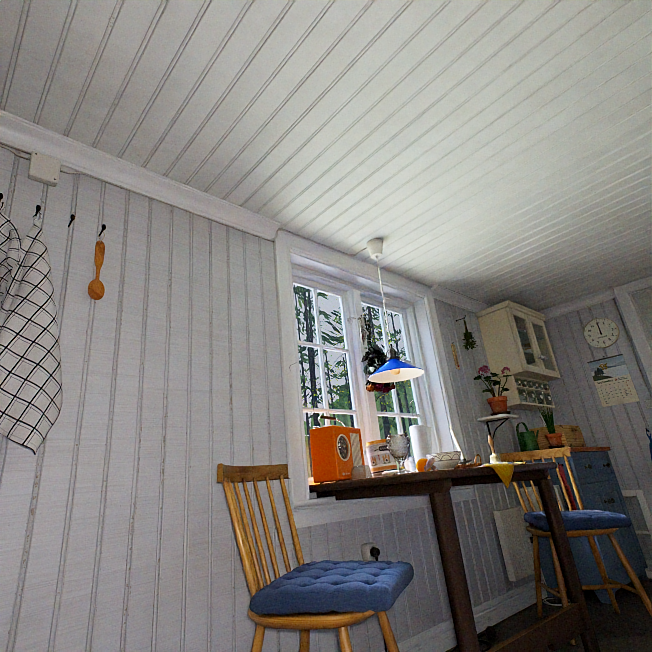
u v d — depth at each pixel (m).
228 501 1.319
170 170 1.782
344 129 1.663
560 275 3.146
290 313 2.098
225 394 1.733
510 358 3.218
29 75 1.359
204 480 1.563
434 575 2.186
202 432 1.617
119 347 1.519
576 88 1.606
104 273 1.572
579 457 2.871
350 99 1.544
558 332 3.734
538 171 2.020
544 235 2.577
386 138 1.728
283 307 2.079
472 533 2.501
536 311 3.809
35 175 1.497
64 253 1.504
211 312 1.821
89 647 1.211
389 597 1.066
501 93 1.587
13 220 1.435
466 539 2.447
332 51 1.370
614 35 1.432
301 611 1.117
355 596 1.081
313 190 1.978
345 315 2.611
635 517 3.158
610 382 3.388
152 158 1.708
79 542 1.268
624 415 3.297
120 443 1.421
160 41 1.293
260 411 1.817
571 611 1.801
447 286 3.120
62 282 1.471
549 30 1.387
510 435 3.189
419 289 2.994
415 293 2.941
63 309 1.444
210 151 1.705
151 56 1.332
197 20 1.248
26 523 1.205
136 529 1.372
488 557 2.525
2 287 1.329
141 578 1.339
